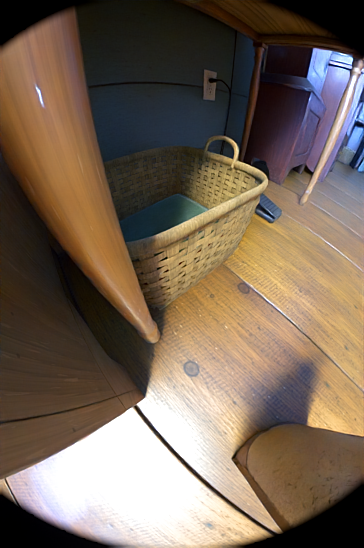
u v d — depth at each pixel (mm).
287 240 441
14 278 100
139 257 173
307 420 174
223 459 156
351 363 218
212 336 286
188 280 292
